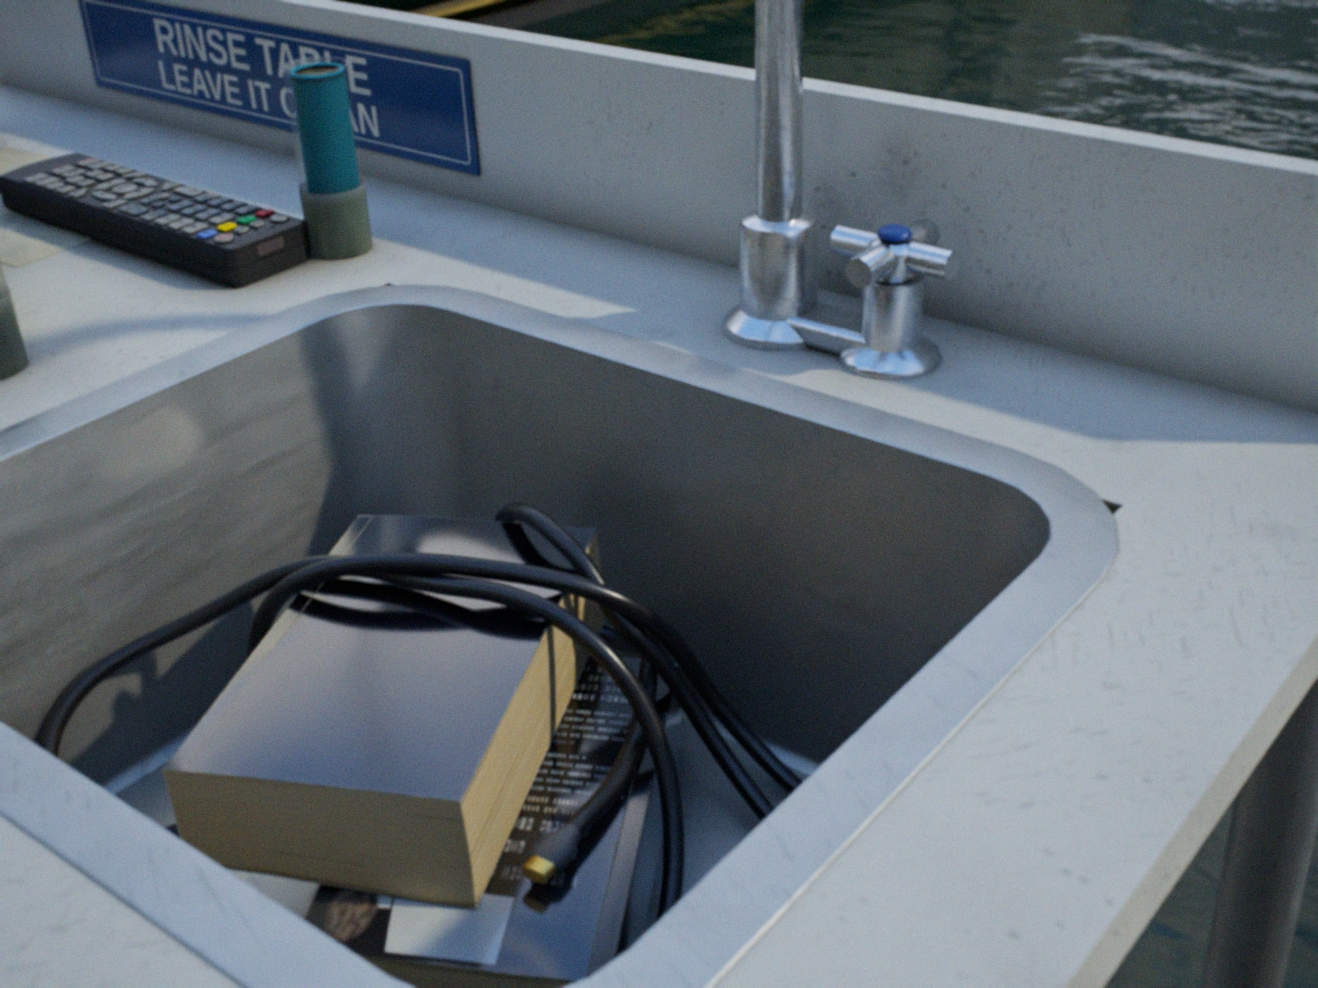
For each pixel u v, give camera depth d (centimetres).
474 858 52.0
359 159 87.5
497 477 72.2
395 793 50.9
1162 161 58.6
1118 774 41.5
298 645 58.7
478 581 59.7
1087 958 36.1
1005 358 64.0
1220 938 68.2
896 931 36.9
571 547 61.9
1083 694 44.5
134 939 37.5
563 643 61.0
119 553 64.3
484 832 52.9
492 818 53.6
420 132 83.2
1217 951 68.6
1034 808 40.4
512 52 76.9
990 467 55.8
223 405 66.8
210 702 69.7
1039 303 64.3
